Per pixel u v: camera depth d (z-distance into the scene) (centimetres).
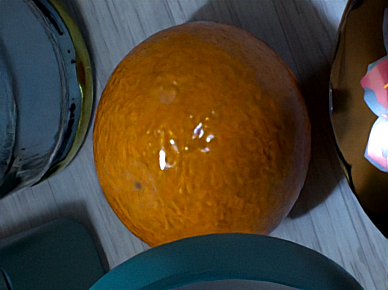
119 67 35.9
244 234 23.4
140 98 34.0
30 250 40.9
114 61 42.7
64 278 41.9
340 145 15.8
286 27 39.0
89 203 44.5
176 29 35.7
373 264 39.0
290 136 34.5
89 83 42.8
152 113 33.6
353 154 15.7
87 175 44.3
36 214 45.9
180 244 23.0
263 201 34.3
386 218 15.7
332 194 39.3
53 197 45.3
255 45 35.3
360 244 39.1
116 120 34.5
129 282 22.1
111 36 42.5
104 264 44.7
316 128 39.1
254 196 34.0
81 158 44.3
